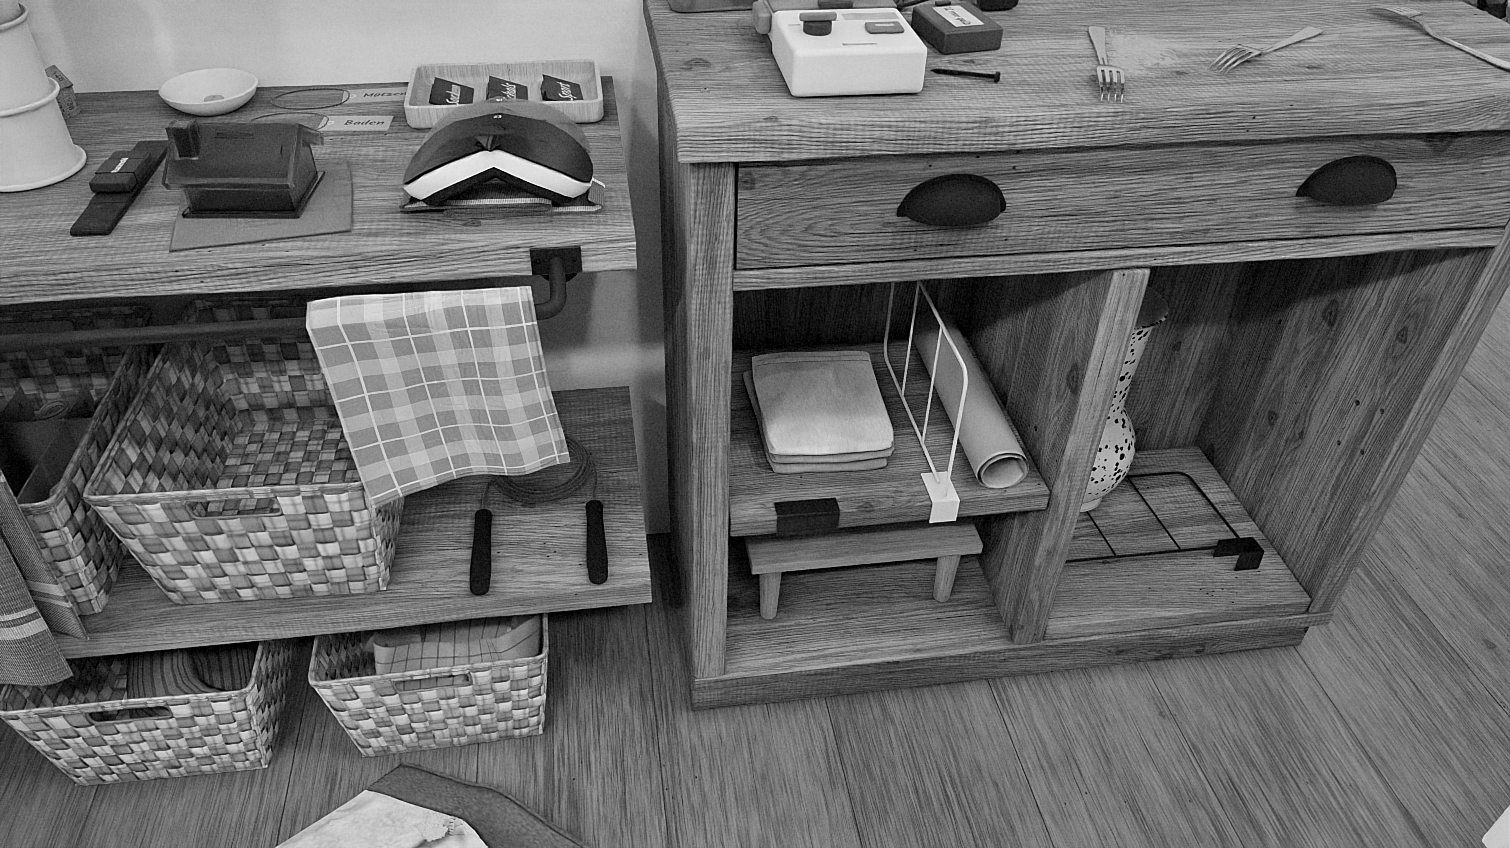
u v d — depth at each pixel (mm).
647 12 1141
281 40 1174
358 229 951
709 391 1093
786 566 1367
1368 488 1351
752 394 1354
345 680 1262
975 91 971
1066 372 1206
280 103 1156
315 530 1121
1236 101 968
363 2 1163
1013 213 1018
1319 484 1443
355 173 1034
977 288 1464
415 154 985
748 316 1457
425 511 1312
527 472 1010
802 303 1457
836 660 1405
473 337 917
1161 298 1443
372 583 1198
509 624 1561
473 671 1290
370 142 1088
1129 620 1438
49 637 1064
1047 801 1367
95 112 1127
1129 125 959
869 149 936
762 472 1277
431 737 1378
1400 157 1045
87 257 903
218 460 1347
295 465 1364
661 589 1627
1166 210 1042
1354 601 1644
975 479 1278
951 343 1180
